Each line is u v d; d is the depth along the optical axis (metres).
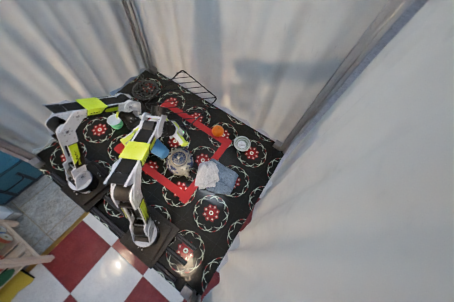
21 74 0.836
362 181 0.214
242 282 0.432
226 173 1.024
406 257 0.120
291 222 0.370
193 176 1.043
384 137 0.246
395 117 0.246
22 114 0.904
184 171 0.968
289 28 0.666
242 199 1.005
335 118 0.539
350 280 0.145
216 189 1.001
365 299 0.131
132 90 1.248
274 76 0.845
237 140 1.144
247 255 0.488
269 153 1.132
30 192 1.683
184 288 0.794
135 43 1.203
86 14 0.903
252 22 0.720
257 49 0.801
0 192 1.513
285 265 0.257
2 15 0.720
